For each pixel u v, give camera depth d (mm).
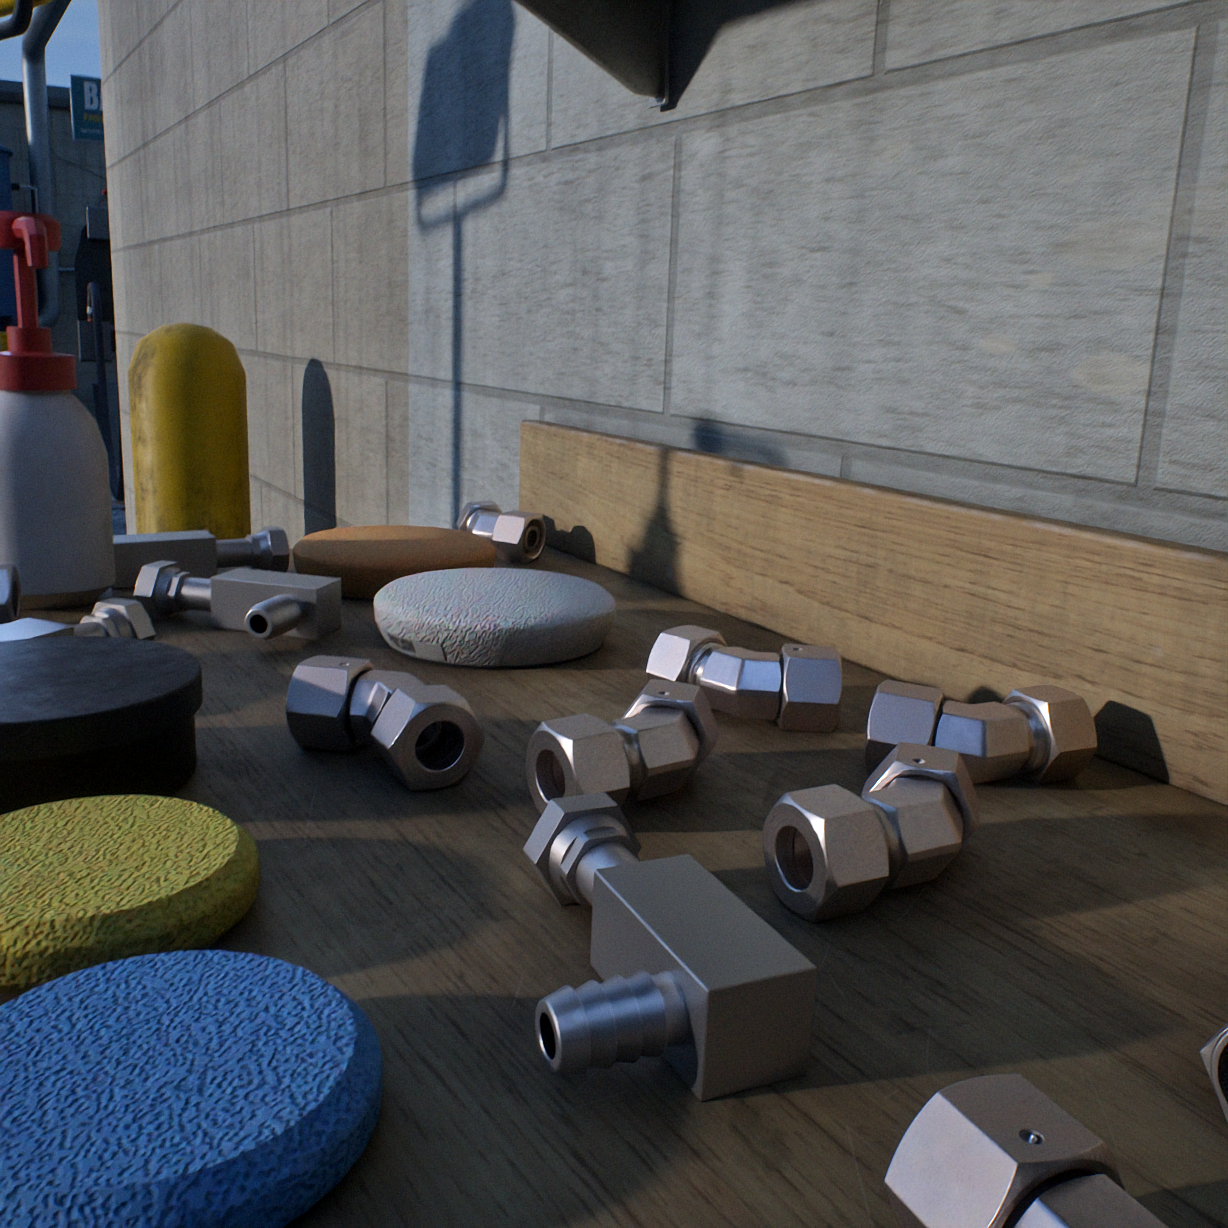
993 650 590
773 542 736
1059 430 582
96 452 729
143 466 1564
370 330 1433
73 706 426
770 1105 290
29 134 7883
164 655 493
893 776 419
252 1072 259
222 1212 227
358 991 332
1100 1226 208
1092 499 568
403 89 1279
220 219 2049
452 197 1190
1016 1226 215
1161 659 509
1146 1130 286
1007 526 576
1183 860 438
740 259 791
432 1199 255
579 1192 259
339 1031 275
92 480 727
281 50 1656
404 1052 306
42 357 708
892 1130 283
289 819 443
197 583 712
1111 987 349
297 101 1611
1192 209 512
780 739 551
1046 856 437
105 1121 242
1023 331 595
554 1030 283
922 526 625
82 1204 222
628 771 441
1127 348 545
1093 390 563
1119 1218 210
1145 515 544
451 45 1162
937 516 615
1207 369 513
